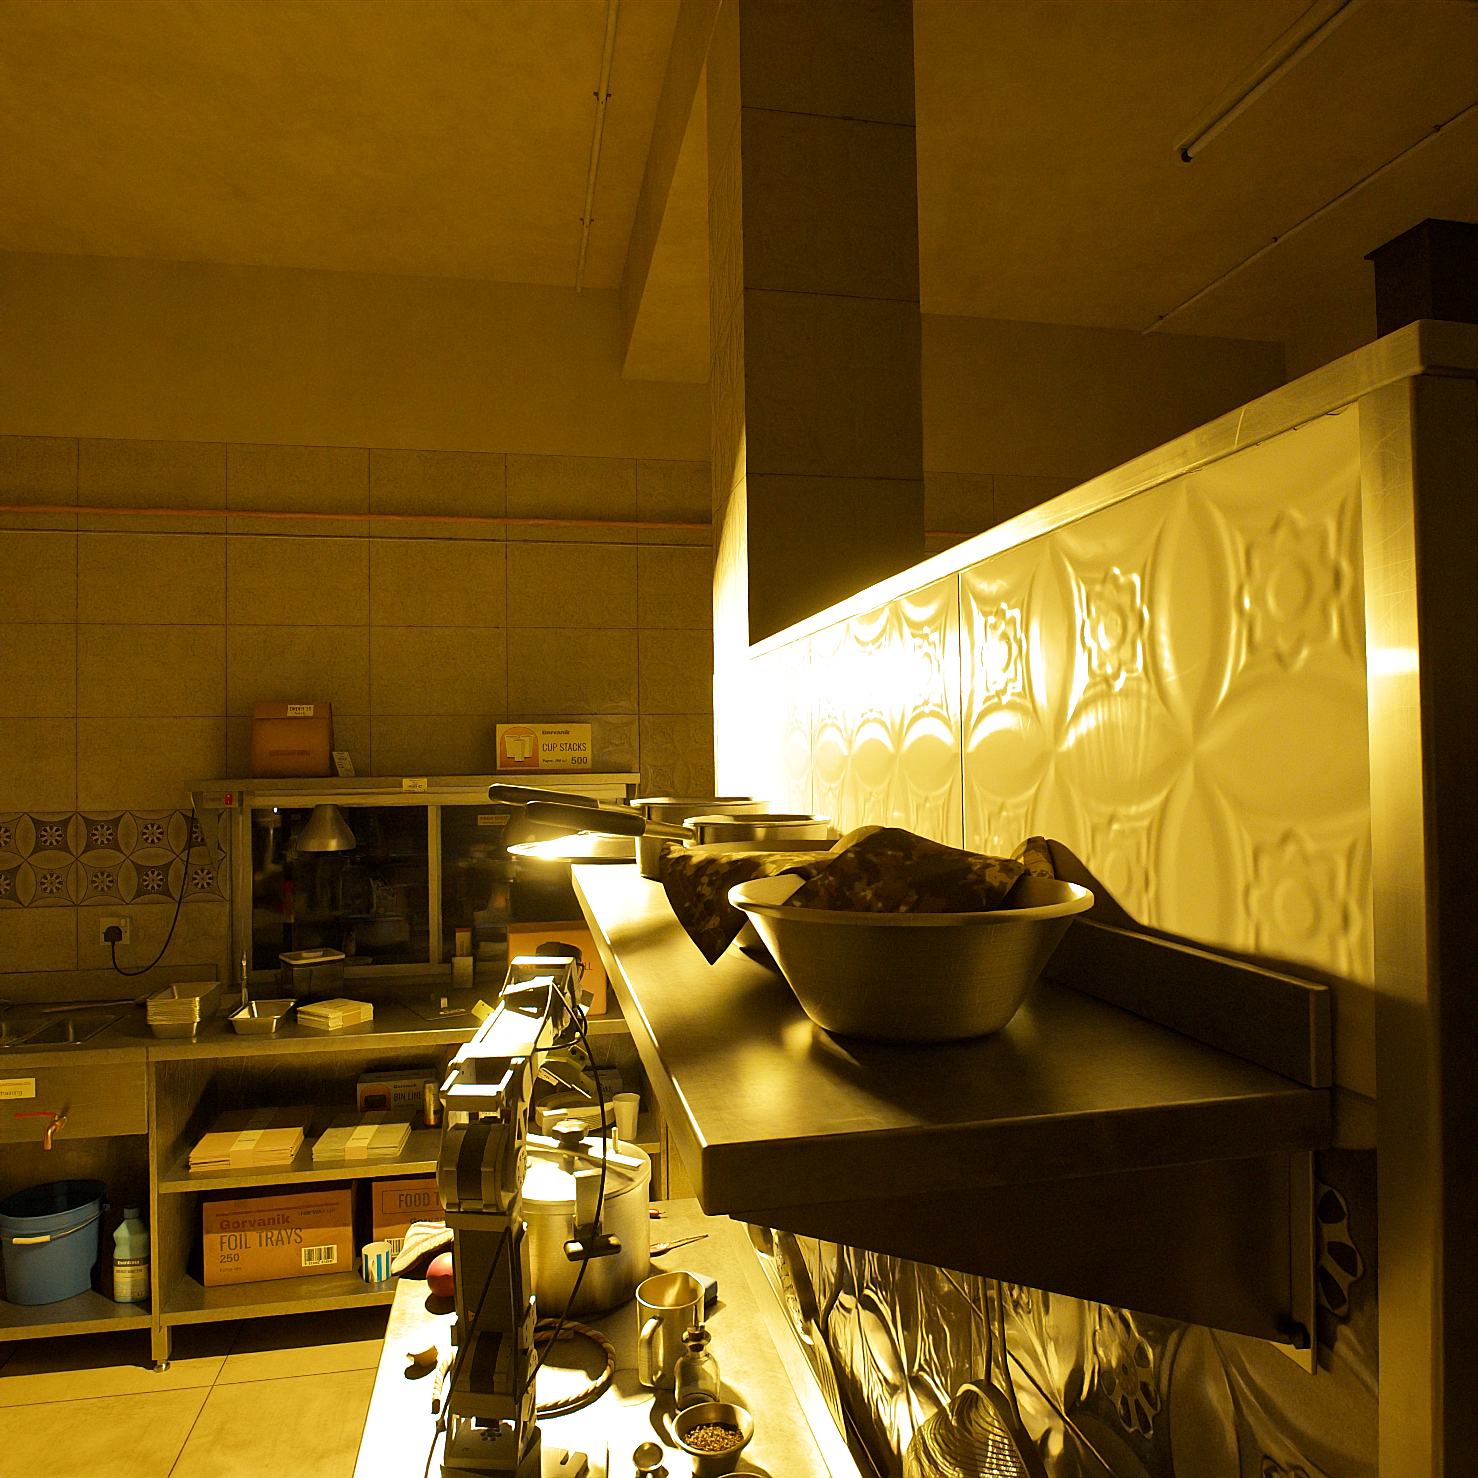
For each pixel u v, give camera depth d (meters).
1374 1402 0.436
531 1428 1.082
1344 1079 0.453
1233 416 0.519
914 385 1.715
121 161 2.802
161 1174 2.792
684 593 3.680
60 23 2.261
